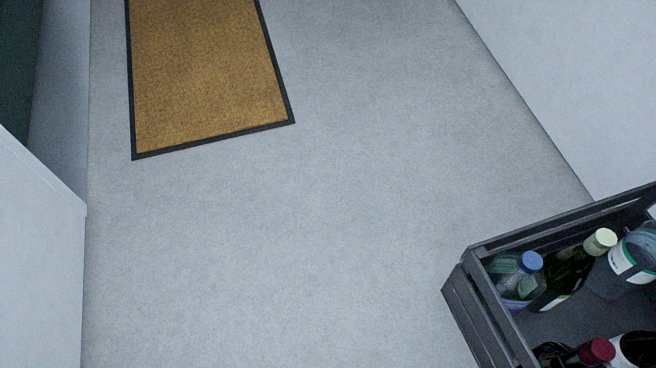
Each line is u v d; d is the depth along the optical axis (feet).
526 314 2.935
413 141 3.786
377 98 4.064
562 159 3.635
